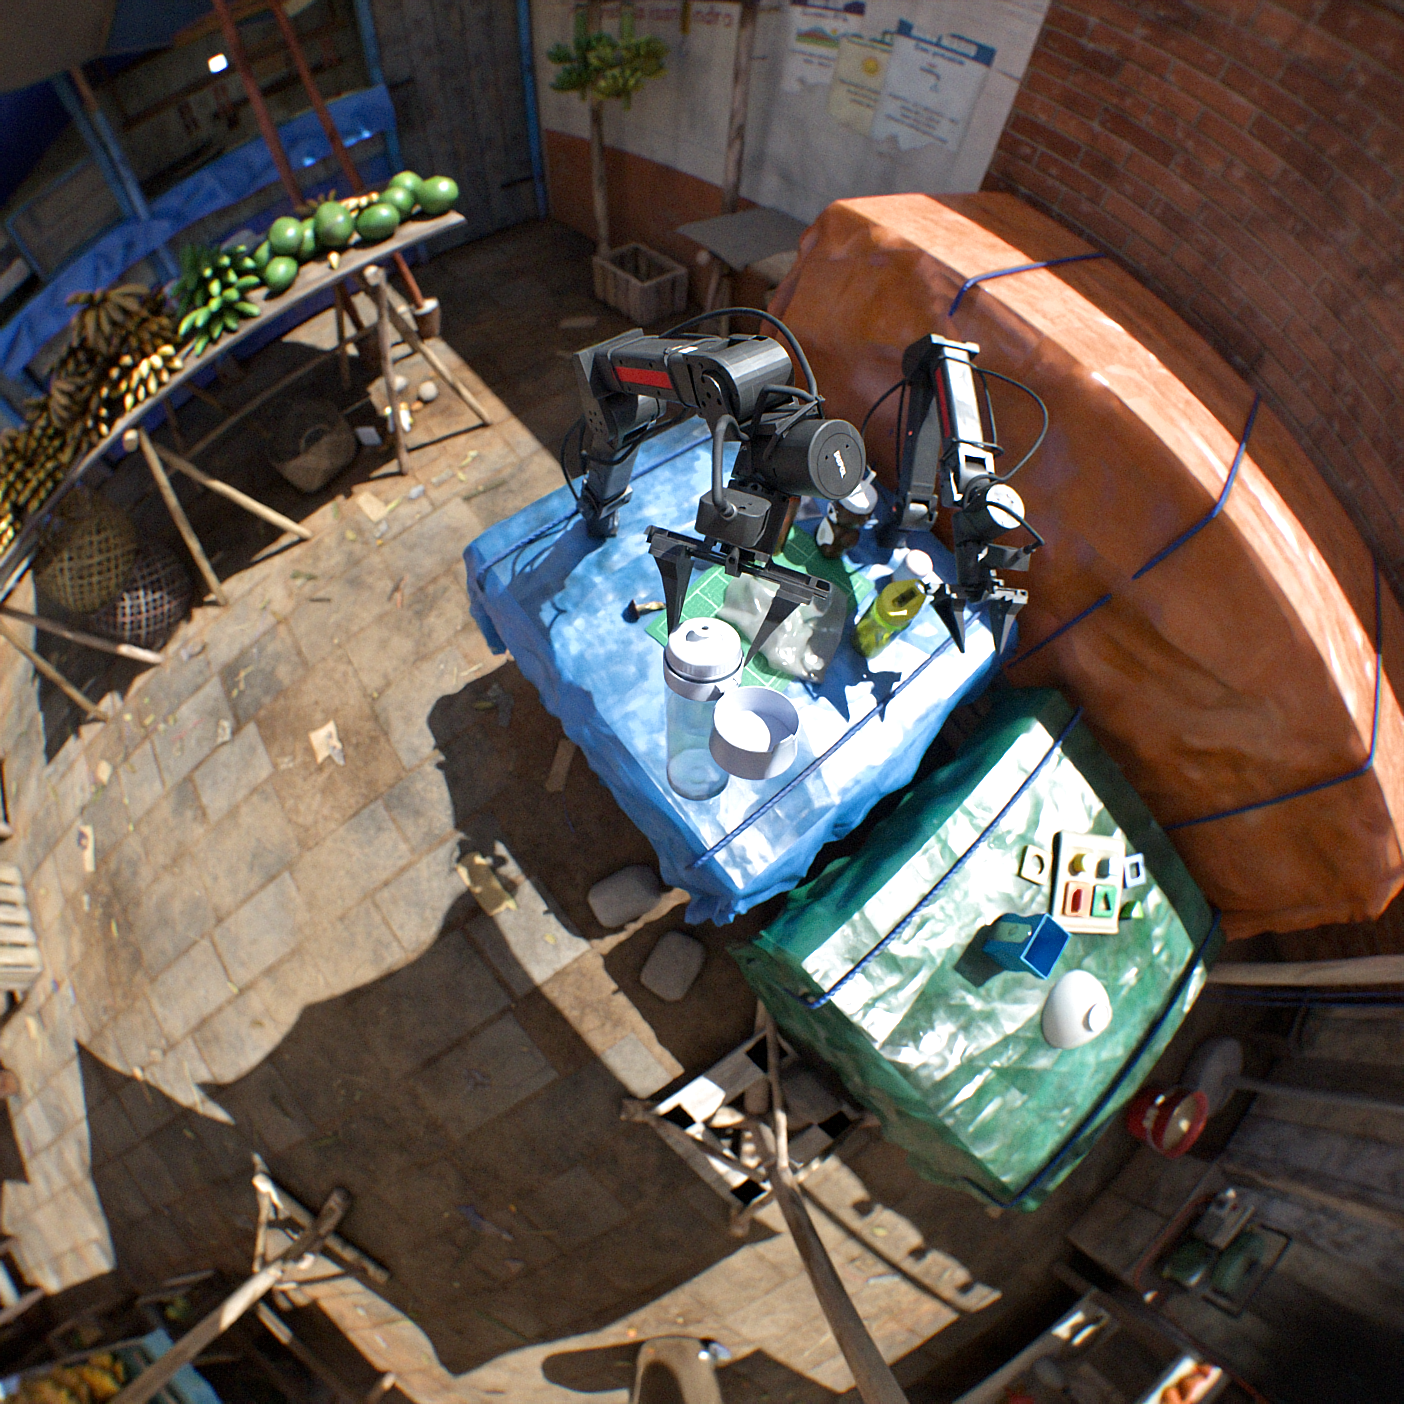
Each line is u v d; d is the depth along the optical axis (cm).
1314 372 60.6
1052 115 70.7
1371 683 50.3
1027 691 104.6
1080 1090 68.2
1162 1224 76.2
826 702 87.0
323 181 169.9
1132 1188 101.6
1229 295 70.0
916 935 78.5
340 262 113.8
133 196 89.1
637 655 87.7
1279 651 56.2
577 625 88.9
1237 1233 54.2
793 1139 119.2
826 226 80.9
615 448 63.2
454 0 108.4
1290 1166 68.6
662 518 97.3
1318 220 34.5
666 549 45.5
